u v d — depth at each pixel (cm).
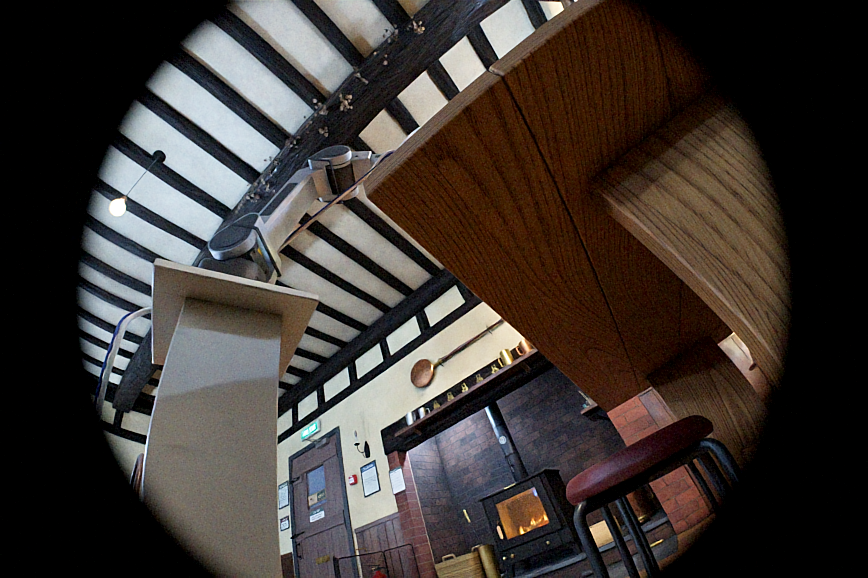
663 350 95.7
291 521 342.6
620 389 111.5
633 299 64.1
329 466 348.3
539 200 38.4
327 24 175.7
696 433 42.3
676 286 66.4
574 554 200.1
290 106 207.4
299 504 349.3
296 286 321.3
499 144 31.7
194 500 18.8
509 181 35.2
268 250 44.4
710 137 30.3
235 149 215.3
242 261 39.3
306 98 204.2
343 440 353.4
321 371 414.1
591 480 46.2
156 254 248.1
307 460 372.4
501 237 41.0
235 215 225.8
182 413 22.4
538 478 227.5
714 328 99.3
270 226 46.3
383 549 263.7
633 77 29.7
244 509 20.4
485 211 37.3
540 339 64.2
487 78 28.0
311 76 198.1
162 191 216.5
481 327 310.0
